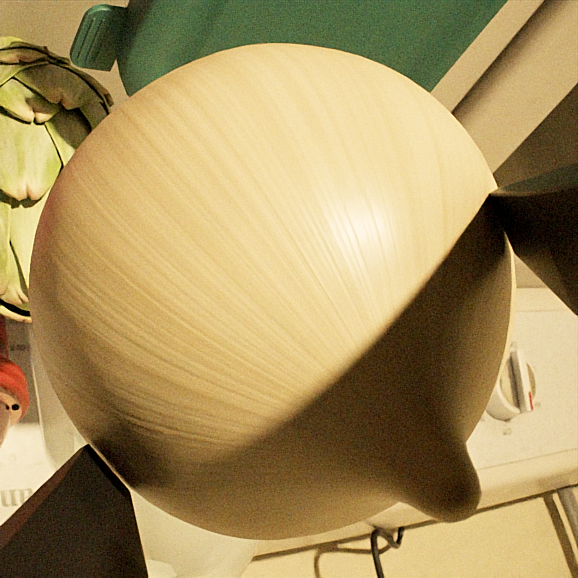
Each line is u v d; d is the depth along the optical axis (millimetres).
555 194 81
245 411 88
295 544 622
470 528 833
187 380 88
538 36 414
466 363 93
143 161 91
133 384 91
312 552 736
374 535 647
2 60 273
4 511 462
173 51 243
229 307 86
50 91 275
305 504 97
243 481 95
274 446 90
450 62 280
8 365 352
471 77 444
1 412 351
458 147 101
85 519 90
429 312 90
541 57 424
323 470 90
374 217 88
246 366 87
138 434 95
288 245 86
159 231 88
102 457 108
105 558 90
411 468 84
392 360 87
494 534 843
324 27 250
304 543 629
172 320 87
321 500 95
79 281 94
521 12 404
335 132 91
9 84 272
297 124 90
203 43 242
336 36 255
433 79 286
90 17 232
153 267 88
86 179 96
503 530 852
